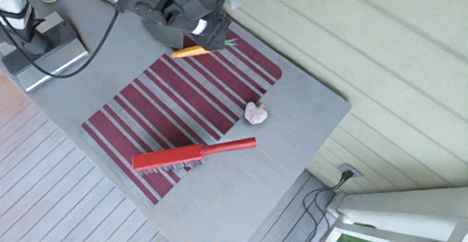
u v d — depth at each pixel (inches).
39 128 63.14
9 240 55.24
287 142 25.90
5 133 62.86
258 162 25.31
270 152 25.61
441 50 17.54
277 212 56.25
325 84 29.22
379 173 36.23
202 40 25.25
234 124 26.53
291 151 25.61
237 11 30.54
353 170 40.74
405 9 16.74
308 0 21.74
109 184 58.66
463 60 16.56
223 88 27.83
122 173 25.11
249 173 24.99
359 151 35.74
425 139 25.20
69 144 61.75
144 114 27.01
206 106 27.20
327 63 26.03
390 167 33.66
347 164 40.83
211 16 24.34
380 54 20.79
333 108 26.98
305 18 23.25
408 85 21.69
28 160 60.69
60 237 55.29
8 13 21.73
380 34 19.62
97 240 55.03
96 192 58.14
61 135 62.51
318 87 27.76
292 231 55.01
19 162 60.69
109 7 31.53
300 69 28.49
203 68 28.63
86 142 26.15
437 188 29.71
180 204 24.18
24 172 59.81
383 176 36.09
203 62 28.87
